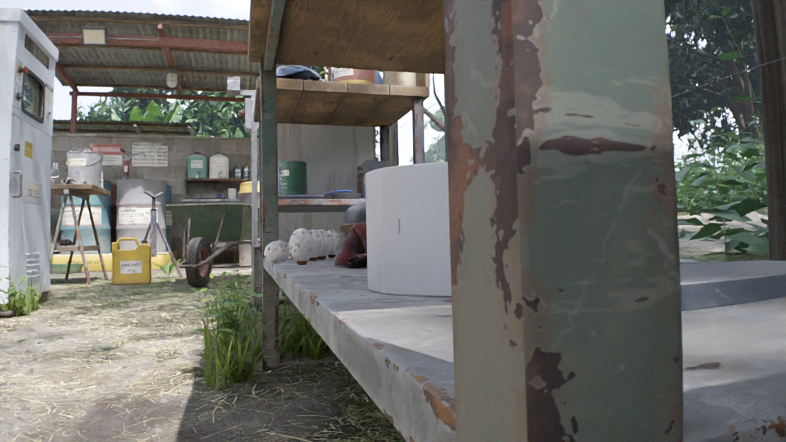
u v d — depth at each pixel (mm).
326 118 2220
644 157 119
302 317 1519
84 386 1256
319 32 1297
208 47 6243
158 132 9404
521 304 110
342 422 997
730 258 3051
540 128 113
